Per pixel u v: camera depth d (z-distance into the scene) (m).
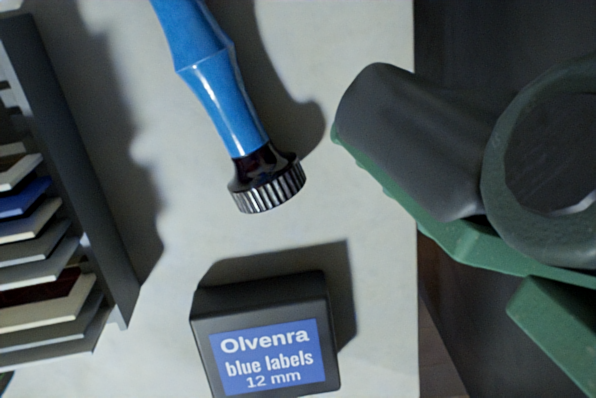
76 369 0.257
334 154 0.212
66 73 0.190
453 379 1.378
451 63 0.225
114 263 0.210
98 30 0.184
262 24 0.186
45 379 0.259
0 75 0.162
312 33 0.189
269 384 0.237
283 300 0.218
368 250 0.235
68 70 0.189
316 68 0.195
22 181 0.182
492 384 0.232
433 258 0.304
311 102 0.201
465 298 0.253
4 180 0.155
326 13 0.186
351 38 0.190
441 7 0.228
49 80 0.183
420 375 1.363
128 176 0.211
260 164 0.185
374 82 0.061
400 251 0.236
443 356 1.336
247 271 0.236
